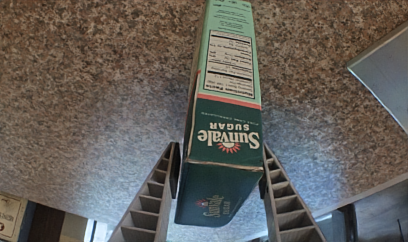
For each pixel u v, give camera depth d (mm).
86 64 297
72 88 333
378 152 387
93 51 279
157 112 371
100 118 388
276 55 268
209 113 150
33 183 605
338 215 2411
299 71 282
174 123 389
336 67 266
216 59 170
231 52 175
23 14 222
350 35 224
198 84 159
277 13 222
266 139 401
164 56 285
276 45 256
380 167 422
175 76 311
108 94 343
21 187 633
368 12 193
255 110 156
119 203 659
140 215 134
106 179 556
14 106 363
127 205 665
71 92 340
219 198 168
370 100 297
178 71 304
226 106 154
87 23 244
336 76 277
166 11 233
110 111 373
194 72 183
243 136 147
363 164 422
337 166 439
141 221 137
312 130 369
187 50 276
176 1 222
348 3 192
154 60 291
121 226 127
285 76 292
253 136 148
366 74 252
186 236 834
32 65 293
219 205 177
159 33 258
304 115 345
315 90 303
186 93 335
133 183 561
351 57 248
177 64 295
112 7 228
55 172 547
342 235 2307
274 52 265
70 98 350
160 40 266
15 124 403
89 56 286
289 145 406
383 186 482
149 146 443
